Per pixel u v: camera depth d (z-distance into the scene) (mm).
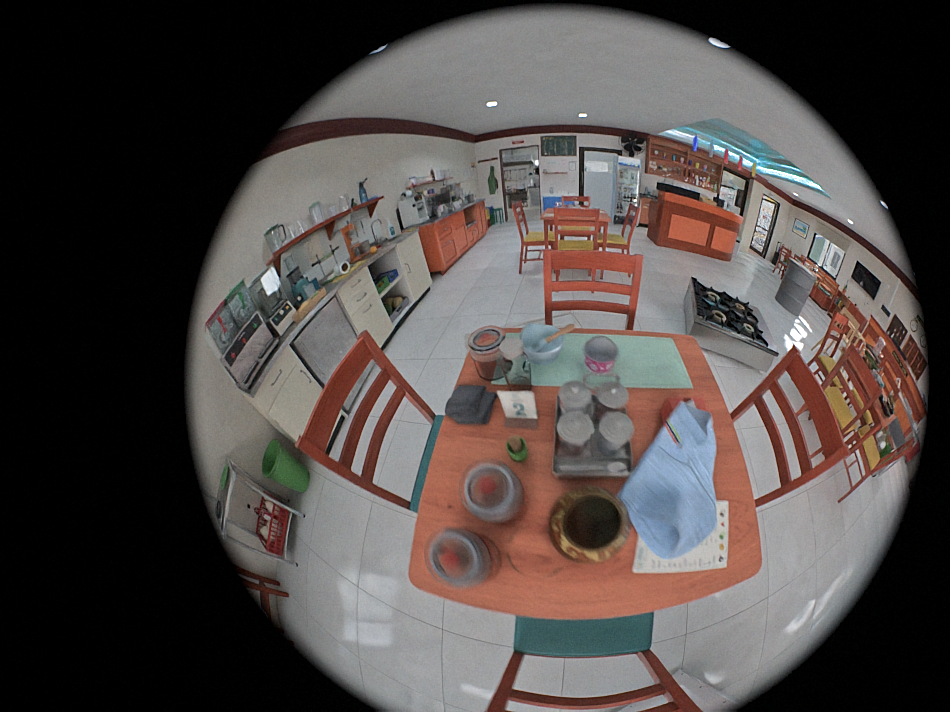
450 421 517
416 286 2229
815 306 3024
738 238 3681
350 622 385
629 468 430
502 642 562
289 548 517
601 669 445
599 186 4389
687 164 3327
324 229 1067
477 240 3921
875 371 476
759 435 1206
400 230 2266
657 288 2475
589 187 4435
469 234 3408
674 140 2985
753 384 1508
